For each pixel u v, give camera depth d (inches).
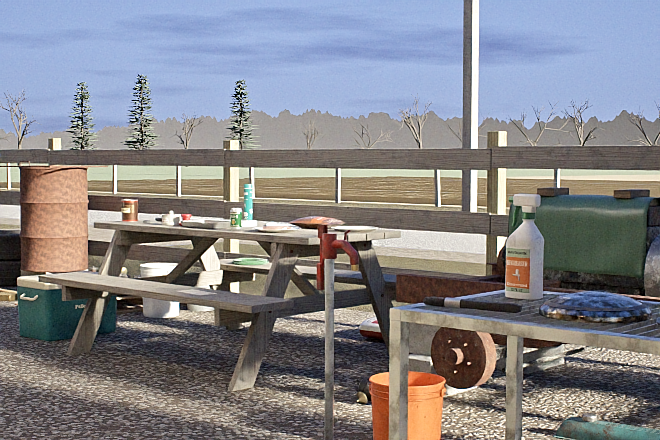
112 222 254.08
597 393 203.33
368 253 232.59
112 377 216.66
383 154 280.54
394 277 244.38
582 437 168.46
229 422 180.14
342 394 202.25
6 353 242.29
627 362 234.76
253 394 201.87
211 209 327.66
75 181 350.18
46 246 346.84
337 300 227.93
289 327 283.05
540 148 248.33
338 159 291.37
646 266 185.58
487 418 183.57
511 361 120.41
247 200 253.69
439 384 161.72
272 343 258.23
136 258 354.19
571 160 242.93
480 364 179.01
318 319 297.51
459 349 181.10
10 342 256.91
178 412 187.03
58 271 347.94
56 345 253.36
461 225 264.46
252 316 209.45
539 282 111.42
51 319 258.25
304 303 220.34
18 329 276.66
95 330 246.22
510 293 112.64
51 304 257.92
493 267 235.56
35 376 216.91
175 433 172.59
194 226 234.60
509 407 120.82
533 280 110.91
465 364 181.10
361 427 177.21
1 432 171.99
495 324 96.39
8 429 173.97
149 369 225.26
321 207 296.35
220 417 183.61
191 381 213.36
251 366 207.72
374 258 234.18
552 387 208.80
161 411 187.67
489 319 97.29
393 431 105.00
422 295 206.67
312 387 208.38
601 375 220.49
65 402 193.91
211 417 183.57
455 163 264.96
